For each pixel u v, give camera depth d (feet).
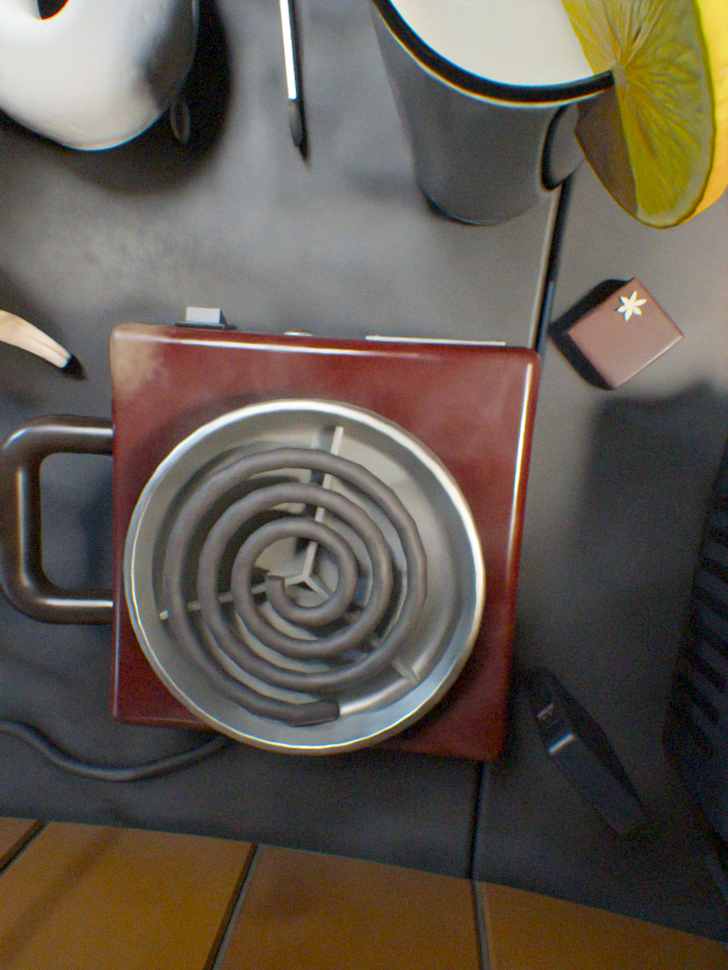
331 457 0.686
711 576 0.800
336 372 0.724
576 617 0.914
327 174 0.854
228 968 0.817
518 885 0.986
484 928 0.914
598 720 0.935
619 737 0.935
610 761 0.797
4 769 1.039
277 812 1.008
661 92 0.377
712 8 0.322
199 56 0.850
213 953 0.833
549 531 0.899
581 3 0.412
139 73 0.741
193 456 0.713
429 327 0.871
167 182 0.876
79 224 0.897
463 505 0.680
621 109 0.423
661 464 0.870
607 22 0.395
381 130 0.840
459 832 0.983
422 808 0.983
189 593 0.770
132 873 0.936
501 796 0.968
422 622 0.747
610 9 0.387
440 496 0.699
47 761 1.010
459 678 0.767
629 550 0.892
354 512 0.692
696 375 0.849
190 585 0.769
